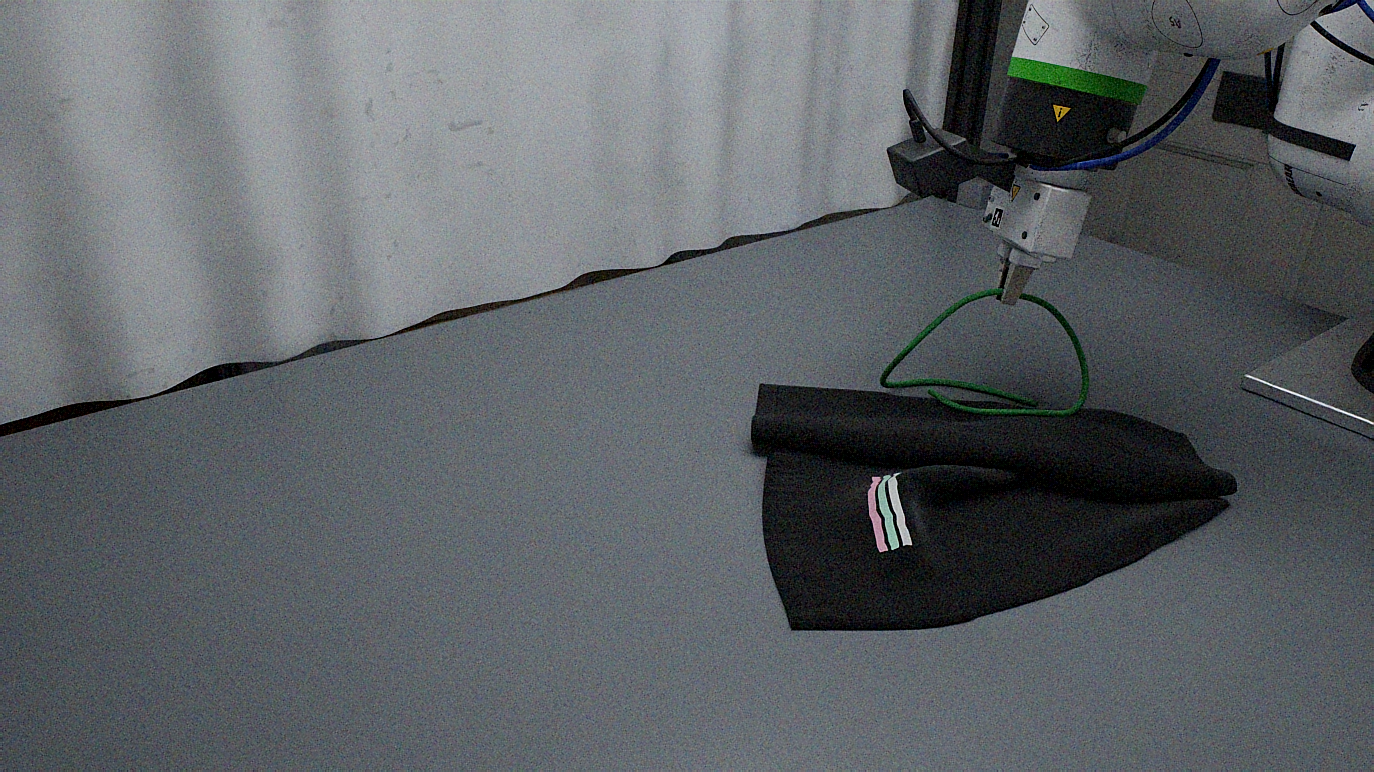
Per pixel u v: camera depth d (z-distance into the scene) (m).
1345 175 0.957
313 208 0.961
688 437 0.875
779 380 0.971
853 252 1.280
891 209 1.434
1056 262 1.266
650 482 0.812
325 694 0.605
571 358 1.002
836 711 0.603
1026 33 0.796
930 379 0.968
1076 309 1.138
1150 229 2.067
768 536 0.749
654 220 1.196
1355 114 0.950
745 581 0.707
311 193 0.954
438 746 0.573
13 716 0.585
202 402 0.908
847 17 1.289
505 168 1.060
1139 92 0.784
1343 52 0.944
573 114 1.102
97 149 0.824
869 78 1.345
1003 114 0.818
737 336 1.055
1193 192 1.978
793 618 0.667
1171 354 1.042
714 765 0.565
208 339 0.957
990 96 2.272
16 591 0.680
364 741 0.575
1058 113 0.781
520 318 1.082
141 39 0.830
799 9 1.217
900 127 1.398
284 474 0.810
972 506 0.785
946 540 0.746
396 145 0.983
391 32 0.943
